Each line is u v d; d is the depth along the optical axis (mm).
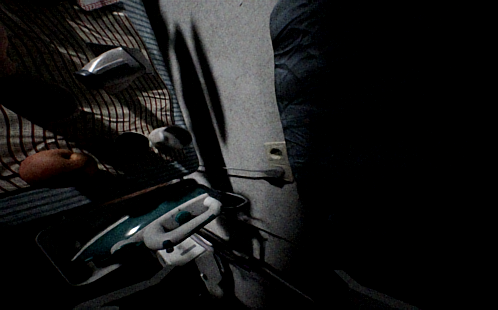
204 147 712
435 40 158
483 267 174
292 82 258
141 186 373
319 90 237
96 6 306
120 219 356
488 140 166
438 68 161
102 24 315
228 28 414
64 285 869
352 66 204
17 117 249
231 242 913
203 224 343
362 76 200
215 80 514
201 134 687
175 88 682
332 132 259
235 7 382
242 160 578
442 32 154
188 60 561
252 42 387
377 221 293
